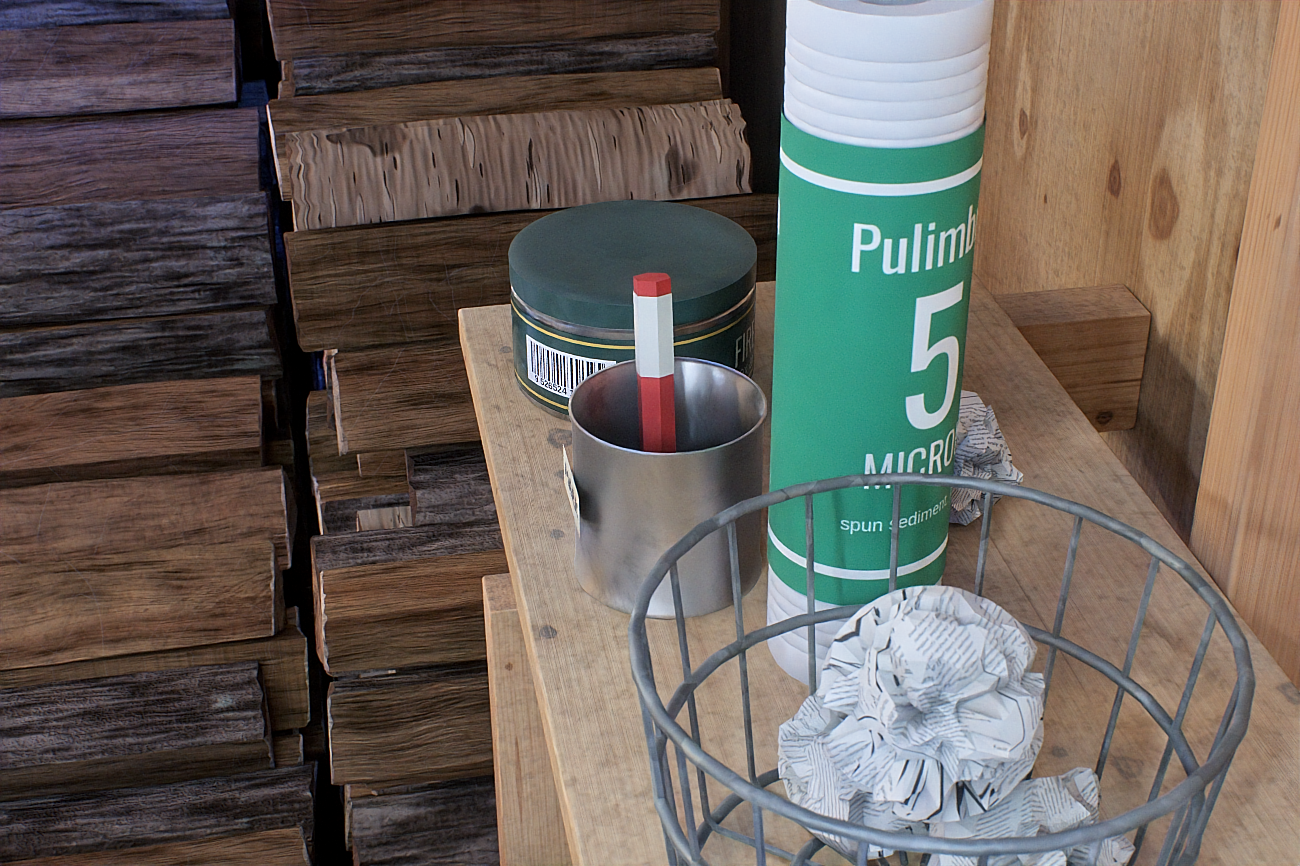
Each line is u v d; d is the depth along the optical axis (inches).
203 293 60.03
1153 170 37.60
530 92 56.77
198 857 49.26
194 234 58.82
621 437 29.34
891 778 20.59
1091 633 27.58
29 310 59.23
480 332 35.97
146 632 54.29
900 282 22.98
